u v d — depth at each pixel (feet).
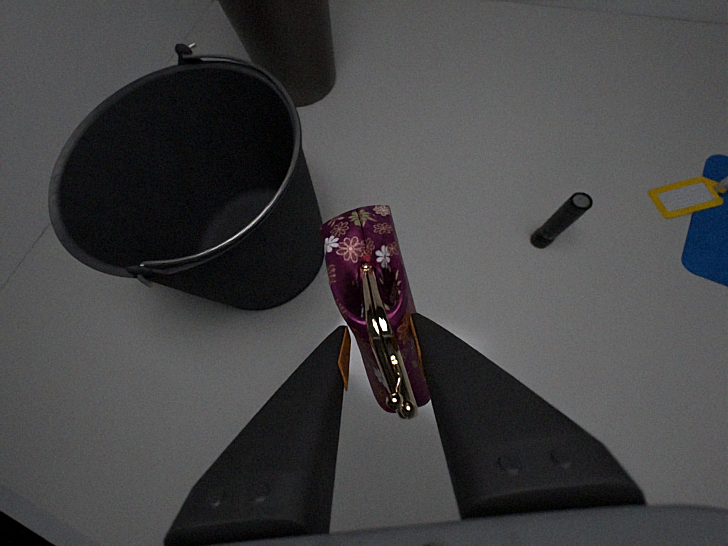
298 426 0.329
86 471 1.615
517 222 1.851
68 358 1.841
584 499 0.219
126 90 1.301
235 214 2.042
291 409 0.358
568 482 0.218
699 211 1.752
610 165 1.919
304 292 1.834
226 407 1.654
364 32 2.569
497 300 1.704
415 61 2.395
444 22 2.513
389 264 0.553
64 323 1.923
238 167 1.855
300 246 1.415
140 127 1.421
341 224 0.634
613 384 1.509
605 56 2.221
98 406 1.725
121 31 2.292
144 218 1.555
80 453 1.649
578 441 0.245
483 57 2.337
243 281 1.278
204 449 1.594
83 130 1.249
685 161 1.877
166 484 1.556
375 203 1.995
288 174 1.039
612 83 2.133
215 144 1.680
